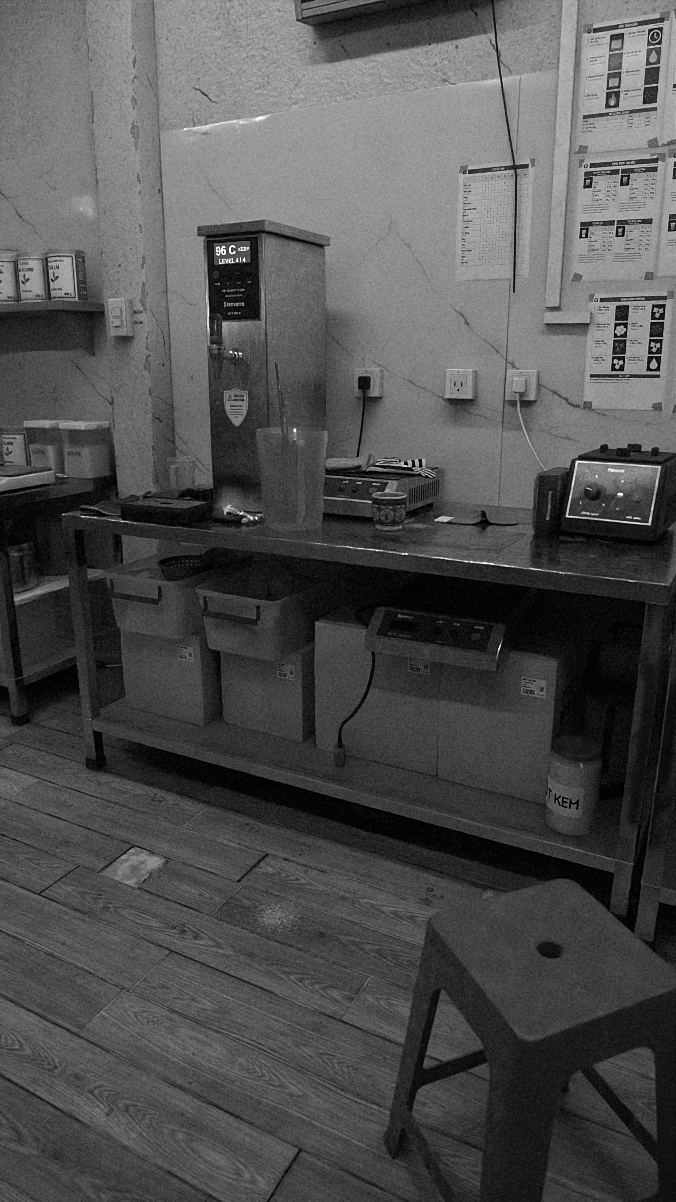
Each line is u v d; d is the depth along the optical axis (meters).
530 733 1.942
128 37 2.477
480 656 1.826
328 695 2.198
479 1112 1.344
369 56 2.268
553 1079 0.958
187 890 1.924
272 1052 1.465
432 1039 1.494
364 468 2.277
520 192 2.170
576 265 2.151
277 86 2.417
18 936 1.761
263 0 2.368
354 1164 1.254
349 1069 1.429
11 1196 1.196
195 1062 1.442
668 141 1.976
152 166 2.636
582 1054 0.969
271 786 2.402
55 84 2.791
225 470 2.317
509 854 2.068
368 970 1.669
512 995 1.006
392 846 2.103
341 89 2.329
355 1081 1.405
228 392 2.245
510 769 1.993
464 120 2.190
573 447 2.278
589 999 0.999
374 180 2.349
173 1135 1.301
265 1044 1.483
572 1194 1.203
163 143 2.645
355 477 2.233
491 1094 0.995
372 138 2.320
